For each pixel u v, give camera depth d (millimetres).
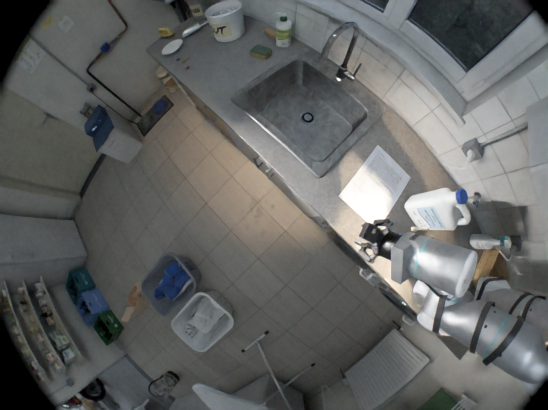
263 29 805
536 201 307
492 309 188
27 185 599
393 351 1152
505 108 290
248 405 613
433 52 447
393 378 901
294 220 1605
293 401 1169
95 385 951
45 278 736
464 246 708
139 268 1499
